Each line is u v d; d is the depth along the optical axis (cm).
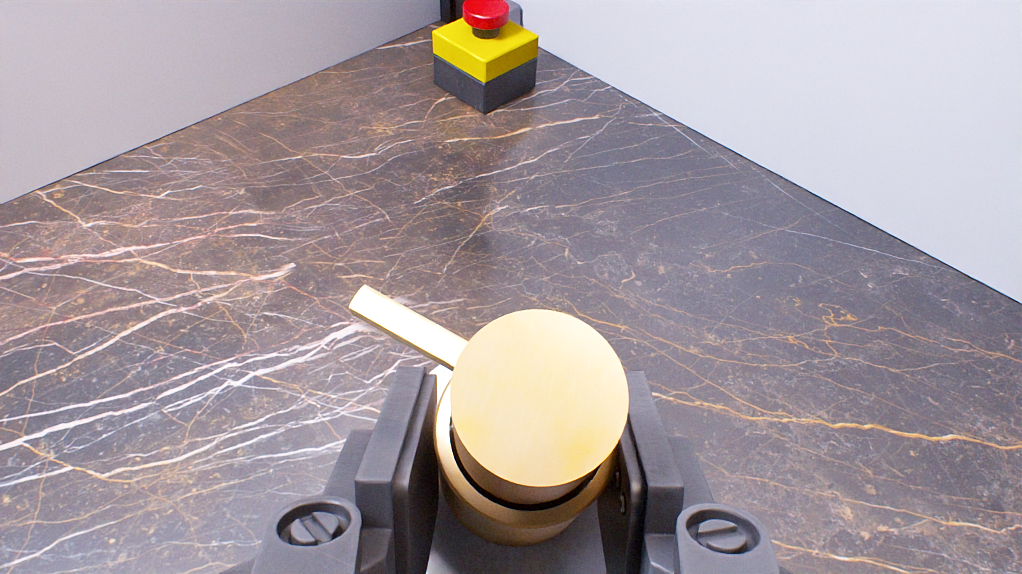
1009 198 51.0
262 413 44.6
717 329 51.0
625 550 11.0
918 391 48.2
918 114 52.4
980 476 44.2
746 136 63.3
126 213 55.8
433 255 54.4
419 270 53.3
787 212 59.8
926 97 51.4
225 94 64.4
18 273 51.2
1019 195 50.4
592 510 15.3
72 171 58.3
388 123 65.3
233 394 45.4
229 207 56.8
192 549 38.8
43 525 39.3
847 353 50.1
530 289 52.6
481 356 10.1
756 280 54.4
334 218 56.6
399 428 11.6
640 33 65.7
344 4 68.4
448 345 10.3
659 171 62.6
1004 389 48.7
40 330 48.0
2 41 50.2
